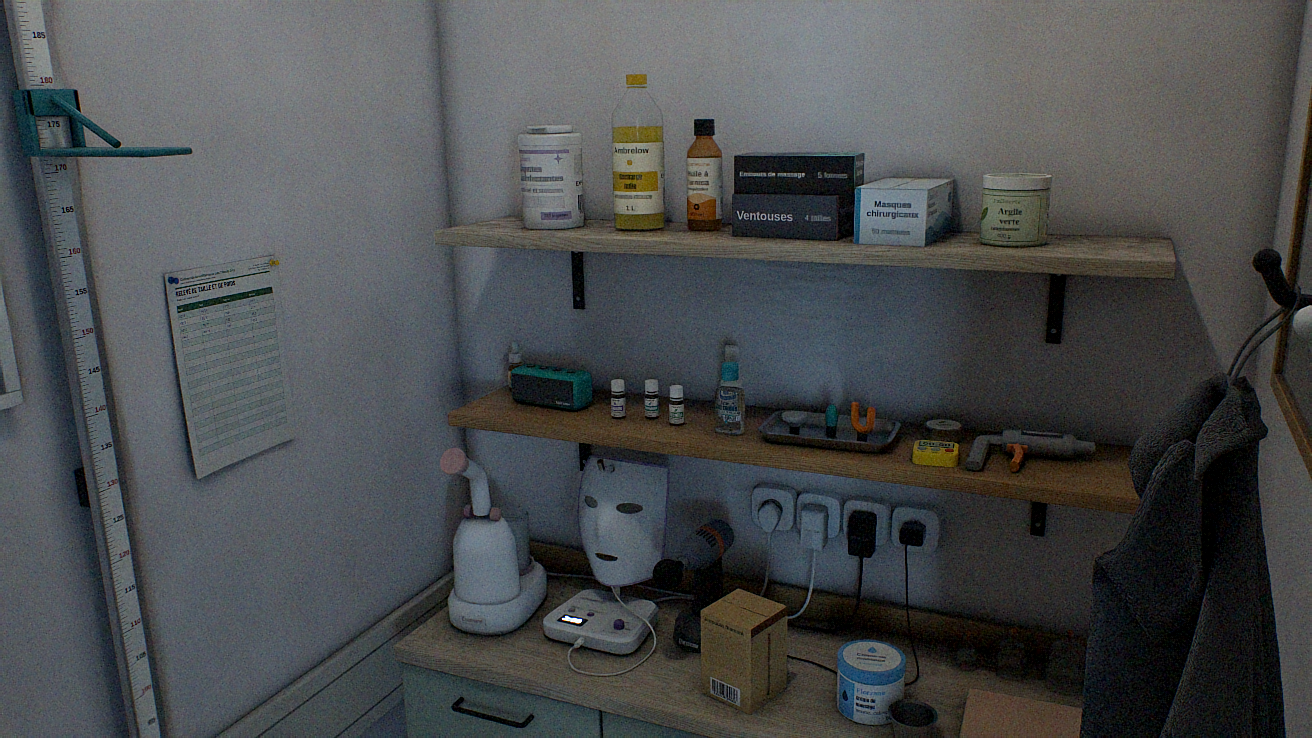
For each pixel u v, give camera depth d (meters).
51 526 1.310
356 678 1.859
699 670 1.726
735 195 1.609
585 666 1.745
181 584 1.506
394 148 1.855
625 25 1.786
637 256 1.884
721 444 1.658
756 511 1.887
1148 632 0.785
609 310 1.935
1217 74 1.449
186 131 1.444
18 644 1.284
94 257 1.332
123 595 1.369
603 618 1.834
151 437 1.436
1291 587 1.093
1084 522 1.674
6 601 1.264
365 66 1.767
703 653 1.638
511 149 1.936
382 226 1.844
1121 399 1.606
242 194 1.546
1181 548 0.755
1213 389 0.763
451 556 2.136
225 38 1.491
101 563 1.347
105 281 1.349
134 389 1.404
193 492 1.511
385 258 1.860
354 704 1.860
